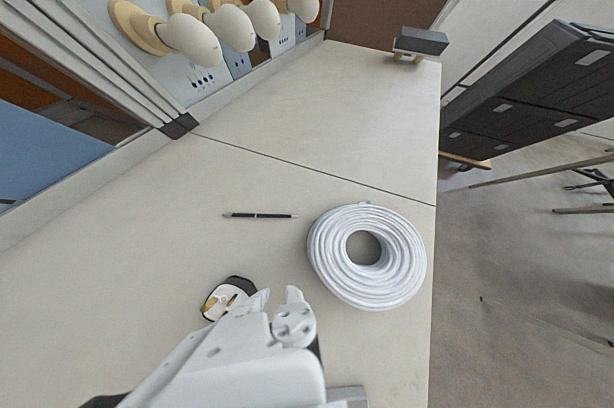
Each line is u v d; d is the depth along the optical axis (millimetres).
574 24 576
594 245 1005
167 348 154
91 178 223
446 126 912
